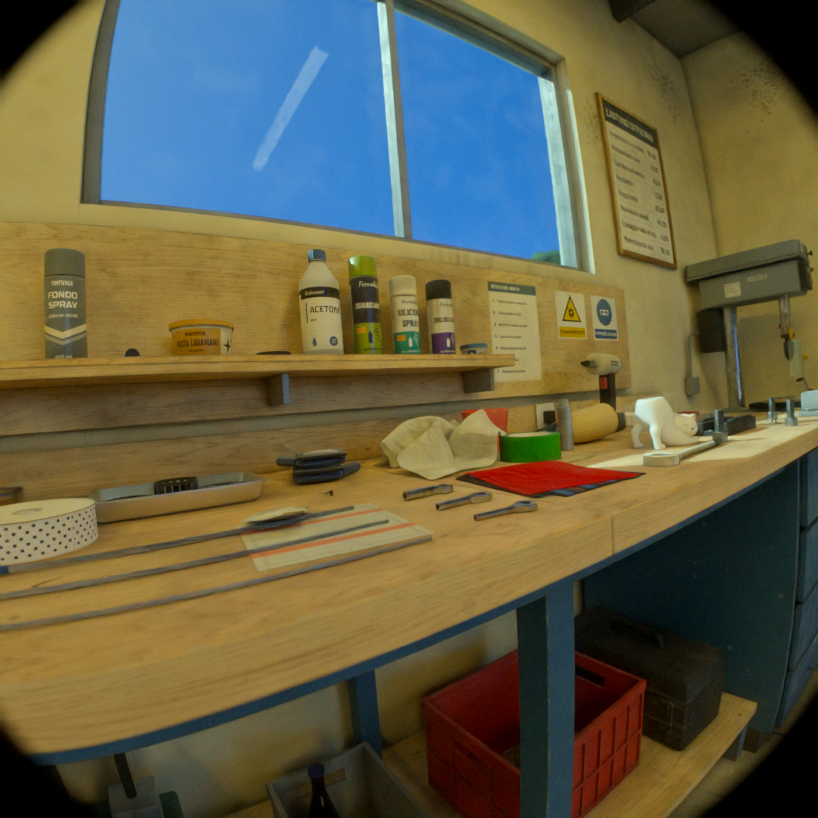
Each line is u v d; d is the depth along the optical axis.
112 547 0.429
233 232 0.933
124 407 0.795
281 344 0.958
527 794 0.513
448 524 0.445
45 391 0.726
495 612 0.441
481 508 0.499
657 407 0.837
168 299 0.841
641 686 0.870
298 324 0.980
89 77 0.791
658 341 1.840
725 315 1.895
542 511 0.466
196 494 0.588
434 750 0.891
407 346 1.012
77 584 0.316
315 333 0.891
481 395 1.258
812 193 1.808
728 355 1.898
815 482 0.968
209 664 0.235
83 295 0.695
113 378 0.697
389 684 1.093
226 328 0.796
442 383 1.186
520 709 0.522
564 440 0.932
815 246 1.840
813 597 0.994
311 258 0.918
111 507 0.533
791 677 0.927
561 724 0.495
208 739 0.857
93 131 0.826
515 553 0.361
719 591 1.092
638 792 0.800
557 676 0.491
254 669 0.248
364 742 0.864
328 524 0.475
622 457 0.778
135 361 0.681
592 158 1.650
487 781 0.745
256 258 0.935
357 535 0.427
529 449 0.780
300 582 0.320
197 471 0.859
